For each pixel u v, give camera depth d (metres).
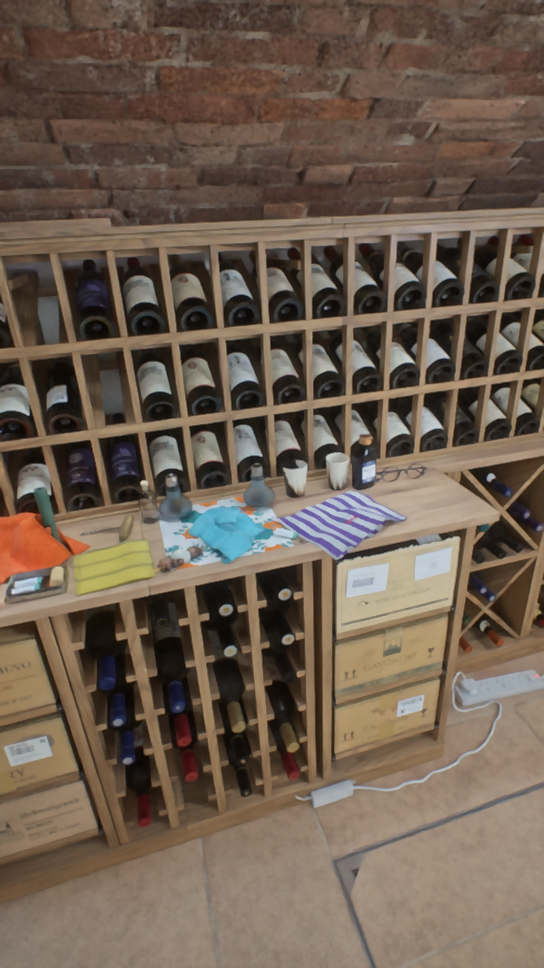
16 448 1.112
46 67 0.810
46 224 0.962
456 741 1.601
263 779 1.362
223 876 1.293
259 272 1.117
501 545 1.730
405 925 1.184
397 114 1.058
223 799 1.348
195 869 1.311
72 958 1.159
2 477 1.138
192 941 1.177
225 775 1.384
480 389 1.436
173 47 0.819
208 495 1.293
